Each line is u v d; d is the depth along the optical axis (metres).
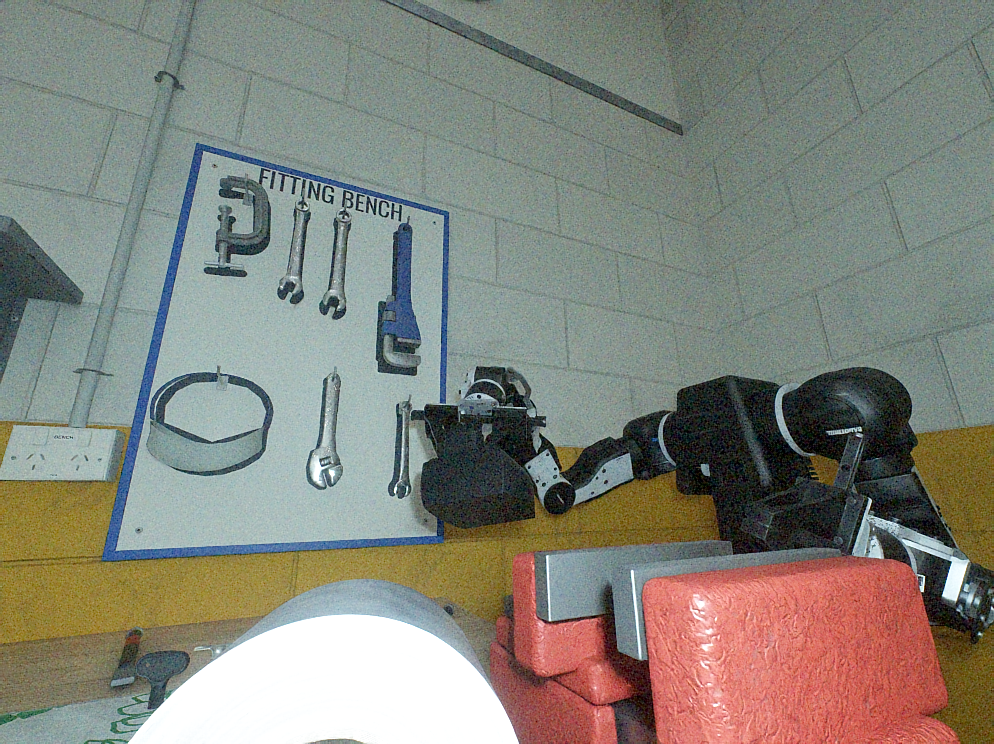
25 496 0.632
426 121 1.137
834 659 0.141
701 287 1.444
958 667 0.839
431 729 0.140
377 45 1.136
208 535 0.696
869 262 1.045
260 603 0.715
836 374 0.506
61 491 0.650
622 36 1.654
